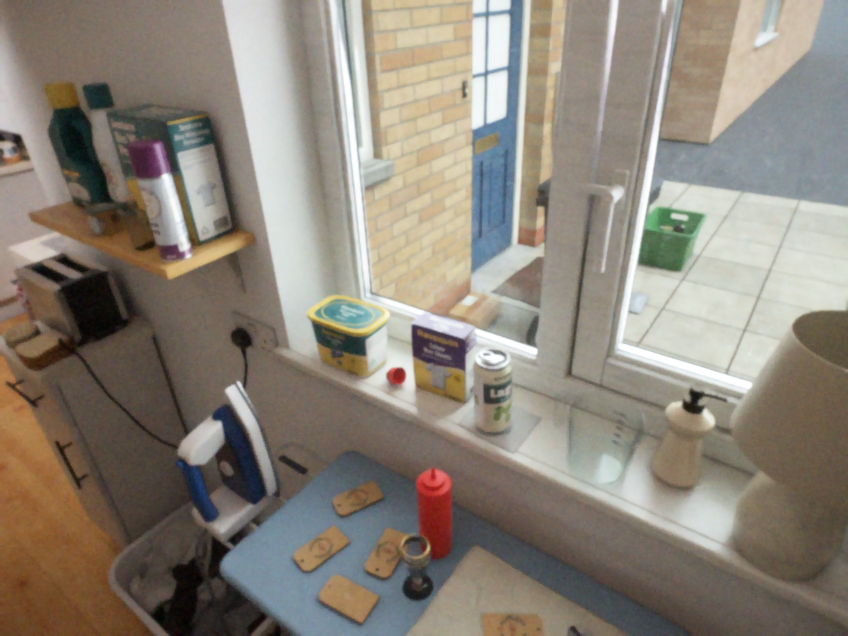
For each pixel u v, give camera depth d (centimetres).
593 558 95.0
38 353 144.8
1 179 326.0
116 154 112.6
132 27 106.0
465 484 107.3
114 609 183.7
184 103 106.9
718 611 83.7
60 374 146.4
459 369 101.5
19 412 273.4
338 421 125.2
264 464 101.6
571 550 97.4
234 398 96.5
